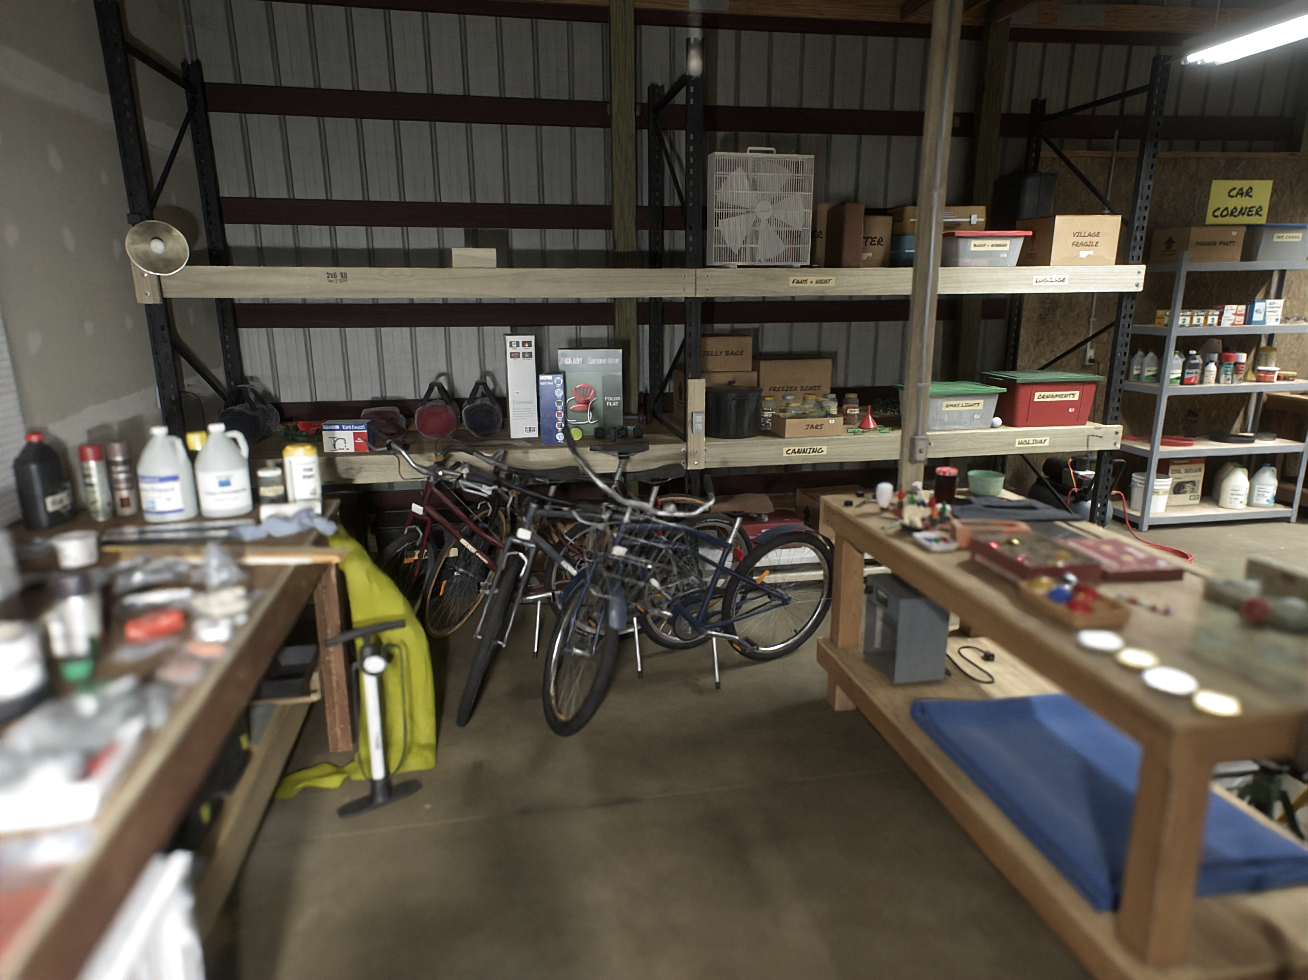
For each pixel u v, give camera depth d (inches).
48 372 118.52
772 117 206.23
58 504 107.31
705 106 202.68
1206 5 221.81
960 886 94.67
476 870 97.29
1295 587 83.91
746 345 191.04
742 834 103.28
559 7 191.79
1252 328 218.83
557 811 107.87
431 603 178.21
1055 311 228.39
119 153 145.78
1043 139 207.15
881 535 108.89
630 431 183.81
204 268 145.93
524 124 196.41
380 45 188.24
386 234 197.45
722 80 203.45
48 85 123.91
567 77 196.84
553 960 84.49
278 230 193.07
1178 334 215.27
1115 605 81.88
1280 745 65.58
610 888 94.26
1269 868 80.23
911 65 211.11
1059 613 80.84
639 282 160.27
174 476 108.13
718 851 100.23
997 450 183.33
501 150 197.83
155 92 163.67
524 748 122.42
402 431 170.54
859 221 166.89
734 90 204.76
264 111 185.78
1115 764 97.32
